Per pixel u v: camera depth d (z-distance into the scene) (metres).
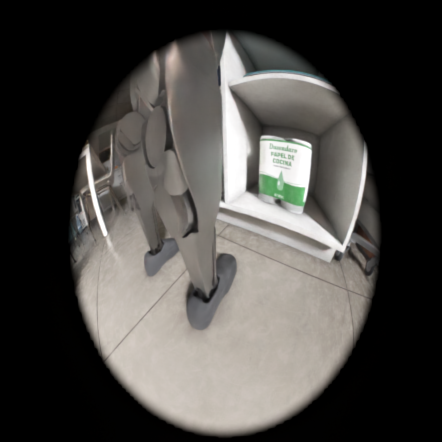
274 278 0.266
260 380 0.096
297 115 0.279
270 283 0.257
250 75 0.163
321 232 0.237
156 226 0.280
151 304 0.207
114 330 0.107
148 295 0.224
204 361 0.131
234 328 0.183
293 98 0.179
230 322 0.193
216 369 0.121
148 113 0.137
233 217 0.474
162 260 0.308
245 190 0.524
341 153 0.157
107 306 0.143
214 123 0.087
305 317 0.163
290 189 0.311
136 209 0.202
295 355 0.111
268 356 0.128
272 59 0.170
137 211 0.206
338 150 0.174
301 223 0.280
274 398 0.061
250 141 0.455
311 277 0.240
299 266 0.281
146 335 0.143
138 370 0.074
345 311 0.110
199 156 0.081
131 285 0.234
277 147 0.286
